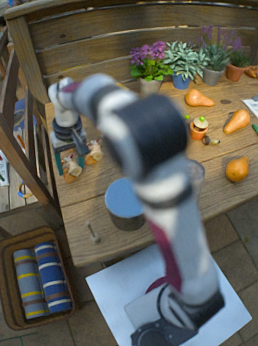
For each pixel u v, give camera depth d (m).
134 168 0.172
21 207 1.001
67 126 0.444
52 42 0.743
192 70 0.754
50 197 0.926
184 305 0.262
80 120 0.488
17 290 1.051
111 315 0.544
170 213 0.197
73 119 0.439
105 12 0.715
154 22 0.811
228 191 0.575
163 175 0.180
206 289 0.236
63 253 1.184
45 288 1.016
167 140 0.169
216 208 0.546
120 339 0.502
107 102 0.201
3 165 1.117
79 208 0.559
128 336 0.507
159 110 0.167
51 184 1.089
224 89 0.872
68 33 0.737
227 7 0.817
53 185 1.131
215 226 1.335
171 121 0.168
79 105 0.249
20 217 1.406
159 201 0.190
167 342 0.240
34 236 1.151
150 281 0.601
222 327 0.503
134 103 0.172
